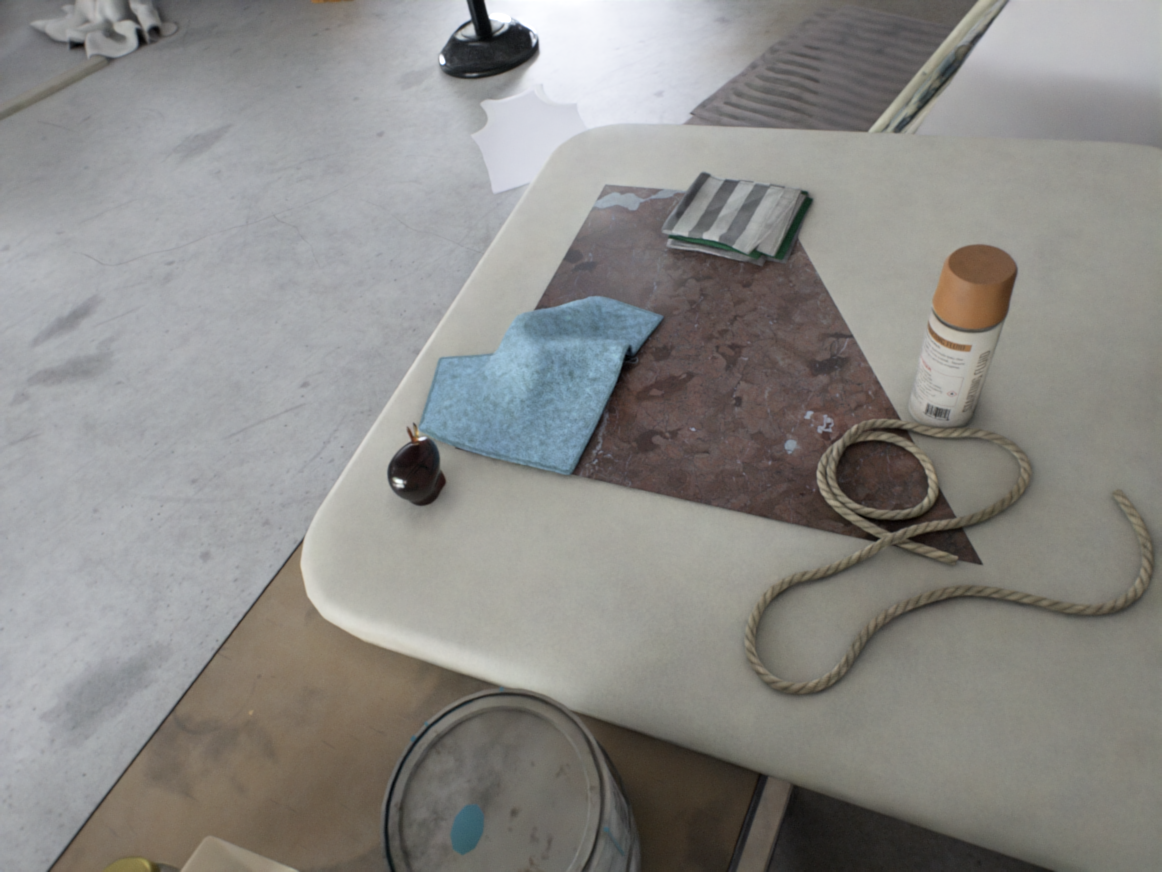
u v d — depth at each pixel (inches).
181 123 135.13
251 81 141.13
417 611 31.57
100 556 77.46
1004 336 34.99
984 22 58.84
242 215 113.02
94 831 30.85
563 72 123.90
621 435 35.16
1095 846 22.80
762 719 26.60
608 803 21.40
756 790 27.79
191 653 68.82
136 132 135.85
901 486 31.19
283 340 93.75
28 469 87.03
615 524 32.46
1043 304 35.74
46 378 96.75
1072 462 30.53
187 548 76.27
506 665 29.62
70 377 96.09
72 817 61.33
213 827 30.18
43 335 102.57
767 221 41.84
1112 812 23.19
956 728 25.35
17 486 85.62
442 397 38.63
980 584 28.16
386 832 22.01
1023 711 25.32
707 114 108.53
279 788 30.70
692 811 27.75
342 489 36.29
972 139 44.15
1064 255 37.39
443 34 140.12
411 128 120.74
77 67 155.20
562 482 34.29
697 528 31.66
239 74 143.89
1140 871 22.36
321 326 94.21
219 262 106.43
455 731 23.46
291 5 161.03
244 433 84.93
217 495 79.95
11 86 158.68
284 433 83.92
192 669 67.80
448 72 129.14
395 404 39.14
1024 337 34.76
